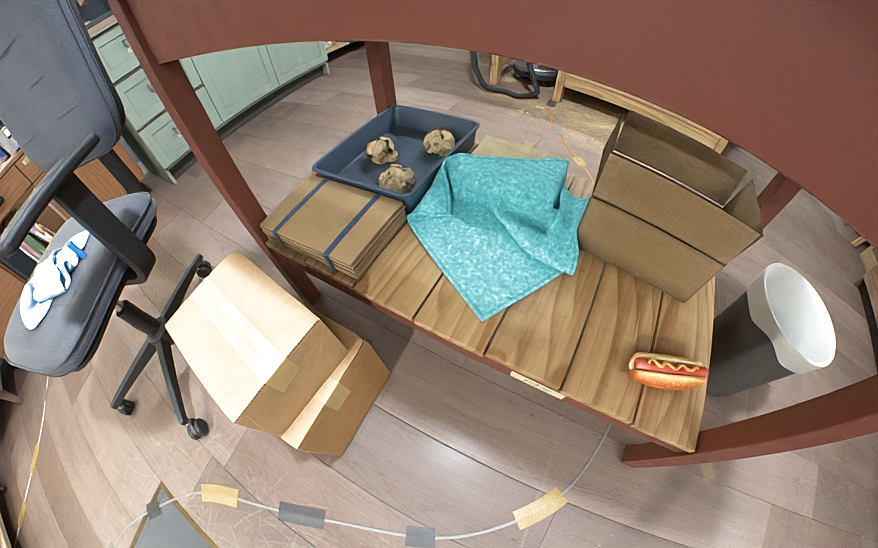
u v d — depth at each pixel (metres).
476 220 0.618
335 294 0.864
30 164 0.444
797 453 0.661
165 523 0.517
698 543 0.571
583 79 1.311
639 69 0.109
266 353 0.392
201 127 0.342
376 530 0.590
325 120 1.343
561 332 0.514
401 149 0.734
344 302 0.853
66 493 0.463
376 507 0.616
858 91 0.054
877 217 0.081
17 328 0.258
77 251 0.328
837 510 0.552
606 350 0.502
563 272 0.571
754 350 0.549
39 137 0.238
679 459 0.474
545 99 1.497
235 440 0.653
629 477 0.660
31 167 0.453
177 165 1.132
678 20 0.082
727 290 0.937
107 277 0.351
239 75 1.139
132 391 0.671
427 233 0.596
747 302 0.574
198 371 0.371
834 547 0.494
